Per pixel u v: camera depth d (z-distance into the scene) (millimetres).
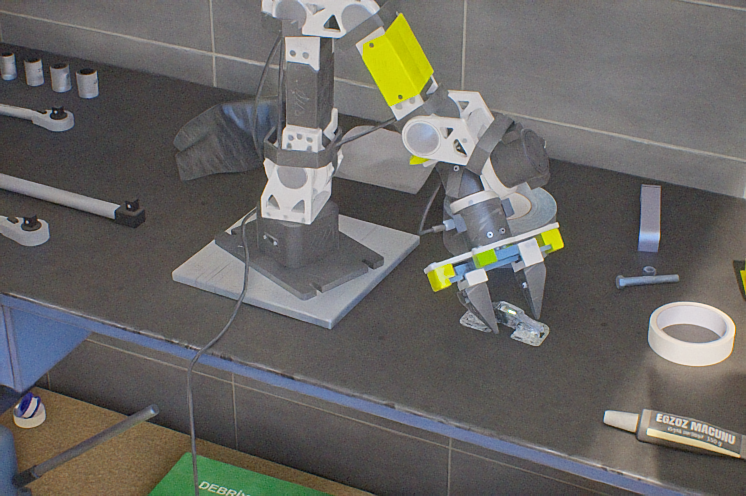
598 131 2016
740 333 1662
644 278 1745
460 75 2070
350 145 2036
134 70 2303
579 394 1562
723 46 1877
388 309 1706
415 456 2451
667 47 1911
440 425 1569
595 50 1959
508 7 1987
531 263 1652
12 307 1792
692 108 1936
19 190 1937
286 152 1673
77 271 1780
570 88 2002
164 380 2641
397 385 1576
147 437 2597
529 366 1607
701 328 1671
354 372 1597
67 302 1720
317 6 1587
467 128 1597
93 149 2064
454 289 1744
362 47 1594
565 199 1936
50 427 2622
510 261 1662
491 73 2046
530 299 1667
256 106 1654
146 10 2267
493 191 1651
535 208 1811
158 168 2014
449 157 1617
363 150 2038
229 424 2618
